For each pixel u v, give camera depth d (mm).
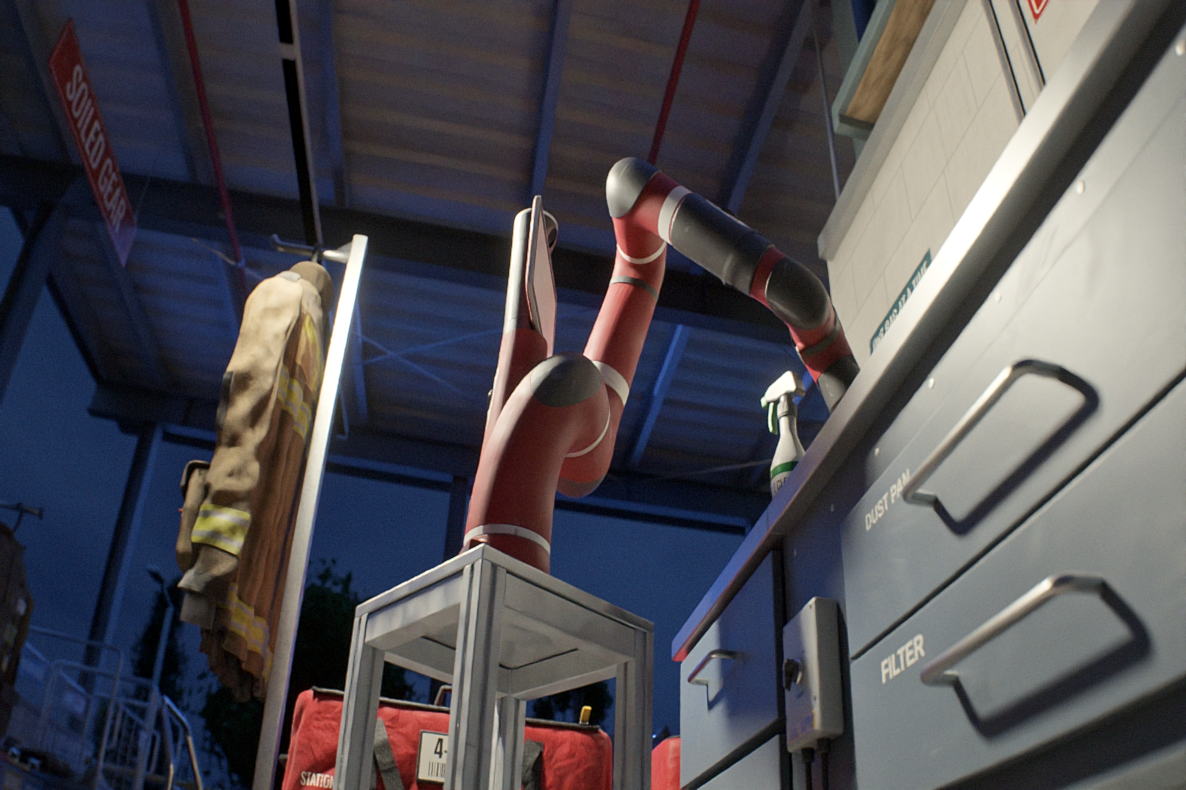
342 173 4831
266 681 1933
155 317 6290
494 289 5176
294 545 1922
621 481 7442
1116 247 554
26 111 4649
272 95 4653
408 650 1222
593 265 5348
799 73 4475
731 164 4952
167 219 4738
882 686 834
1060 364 609
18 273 4398
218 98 4630
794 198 5186
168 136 4895
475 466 7194
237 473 1702
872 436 976
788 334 5413
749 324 5350
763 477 7868
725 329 5400
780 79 4238
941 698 720
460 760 904
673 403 6992
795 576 1167
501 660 1323
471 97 4649
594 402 1346
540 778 1630
